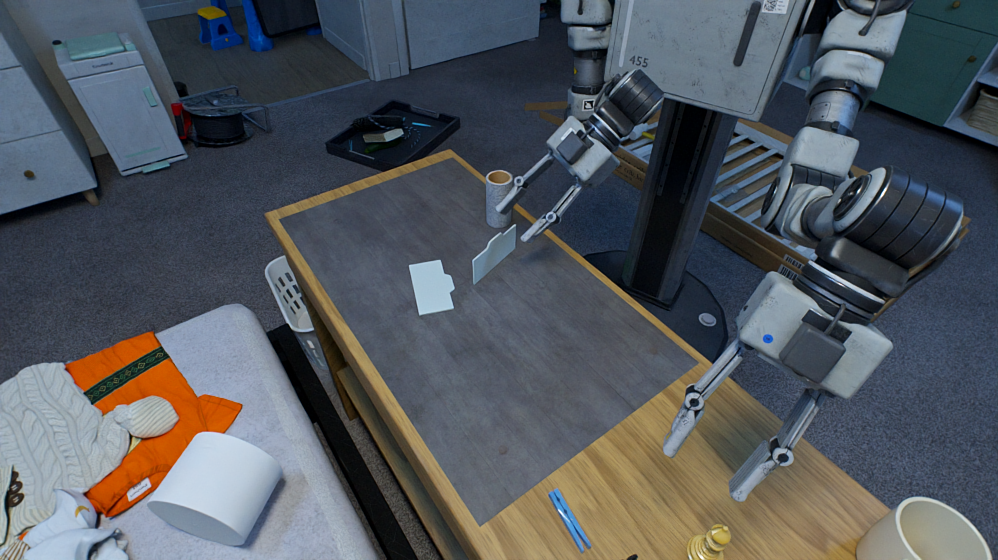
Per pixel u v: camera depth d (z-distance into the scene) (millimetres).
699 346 1401
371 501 988
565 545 586
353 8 3062
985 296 1920
